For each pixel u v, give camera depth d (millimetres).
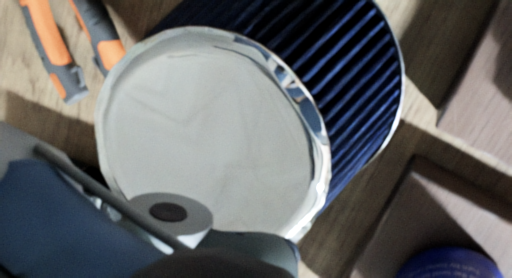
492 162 377
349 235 429
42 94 470
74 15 434
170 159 274
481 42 324
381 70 327
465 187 374
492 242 364
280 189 262
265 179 262
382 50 335
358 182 412
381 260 394
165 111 266
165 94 263
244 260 84
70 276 84
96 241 88
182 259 82
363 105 297
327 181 253
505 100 331
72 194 97
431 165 382
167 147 272
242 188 268
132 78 265
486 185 383
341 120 265
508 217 361
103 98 273
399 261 390
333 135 264
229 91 253
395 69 344
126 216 96
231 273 78
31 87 471
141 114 270
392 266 393
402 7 360
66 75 423
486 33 322
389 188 406
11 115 489
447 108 344
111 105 273
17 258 85
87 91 433
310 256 446
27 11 417
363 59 299
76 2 400
